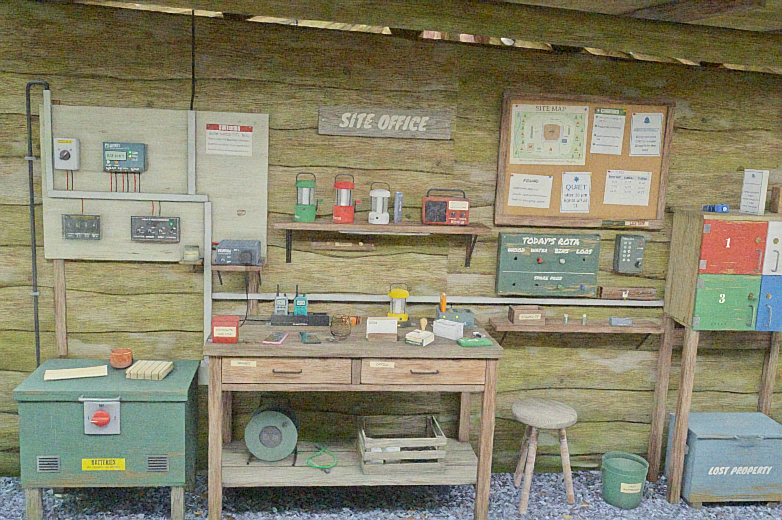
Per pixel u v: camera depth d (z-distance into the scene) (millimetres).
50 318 3426
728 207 3437
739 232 3343
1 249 3359
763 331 3720
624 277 3688
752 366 3839
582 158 3511
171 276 3451
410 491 3600
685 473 3562
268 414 3271
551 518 3396
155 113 3275
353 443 3584
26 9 3199
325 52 3351
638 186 3562
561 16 2671
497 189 3484
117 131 3272
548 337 3693
